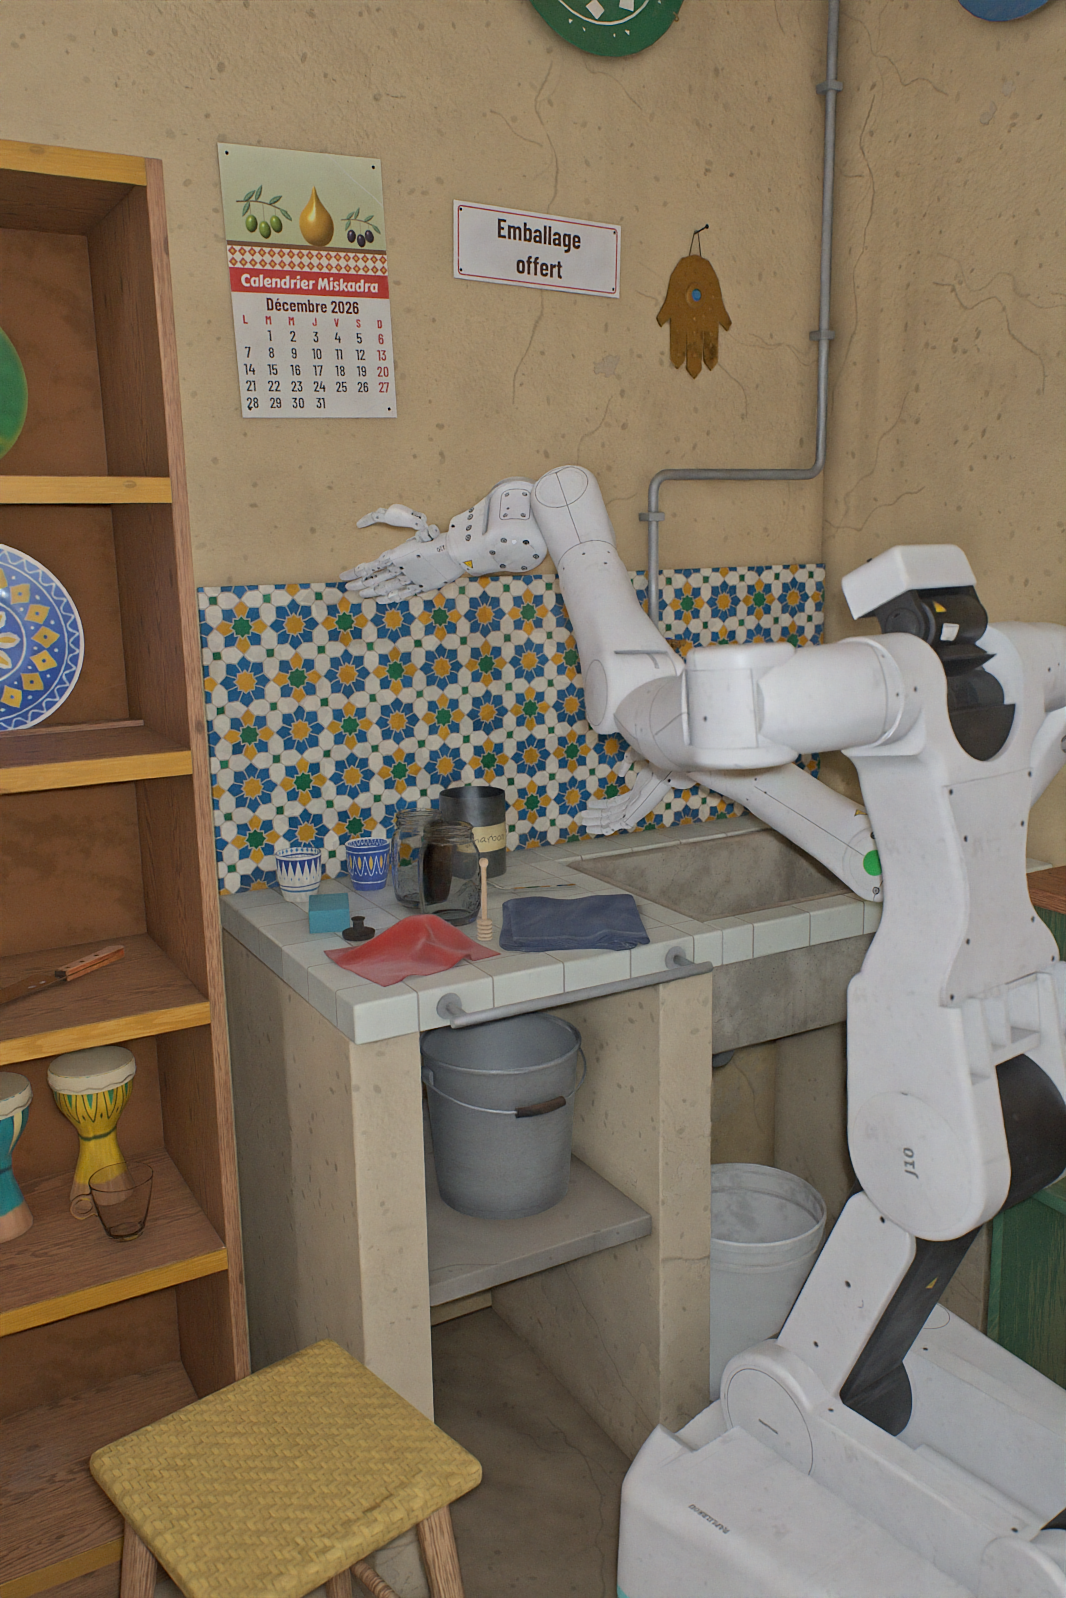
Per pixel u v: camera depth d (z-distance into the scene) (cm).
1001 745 125.7
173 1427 141.7
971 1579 126.3
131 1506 131.0
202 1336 190.7
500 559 158.7
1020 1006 130.6
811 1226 216.1
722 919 180.3
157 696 169.7
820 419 235.2
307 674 197.7
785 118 224.6
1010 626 129.6
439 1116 182.5
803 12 222.8
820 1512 134.8
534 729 218.8
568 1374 211.5
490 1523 185.1
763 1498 136.8
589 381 214.5
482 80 197.2
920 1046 122.0
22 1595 165.4
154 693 171.0
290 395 190.5
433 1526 135.7
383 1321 161.6
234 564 190.9
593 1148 195.5
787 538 240.0
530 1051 197.6
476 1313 234.1
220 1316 178.9
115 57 172.4
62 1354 197.4
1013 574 207.1
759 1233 224.6
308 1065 167.9
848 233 229.8
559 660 218.9
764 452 234.2
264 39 181.1
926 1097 122.3
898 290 221.3
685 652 231.3
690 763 117.6
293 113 184.5
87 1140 181.5
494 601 211.1
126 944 187.5
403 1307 162.7
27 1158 189.8
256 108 182.0
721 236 222.2
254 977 185.4
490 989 158.8
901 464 225.0
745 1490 138.0
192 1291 193.3
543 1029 196.0
